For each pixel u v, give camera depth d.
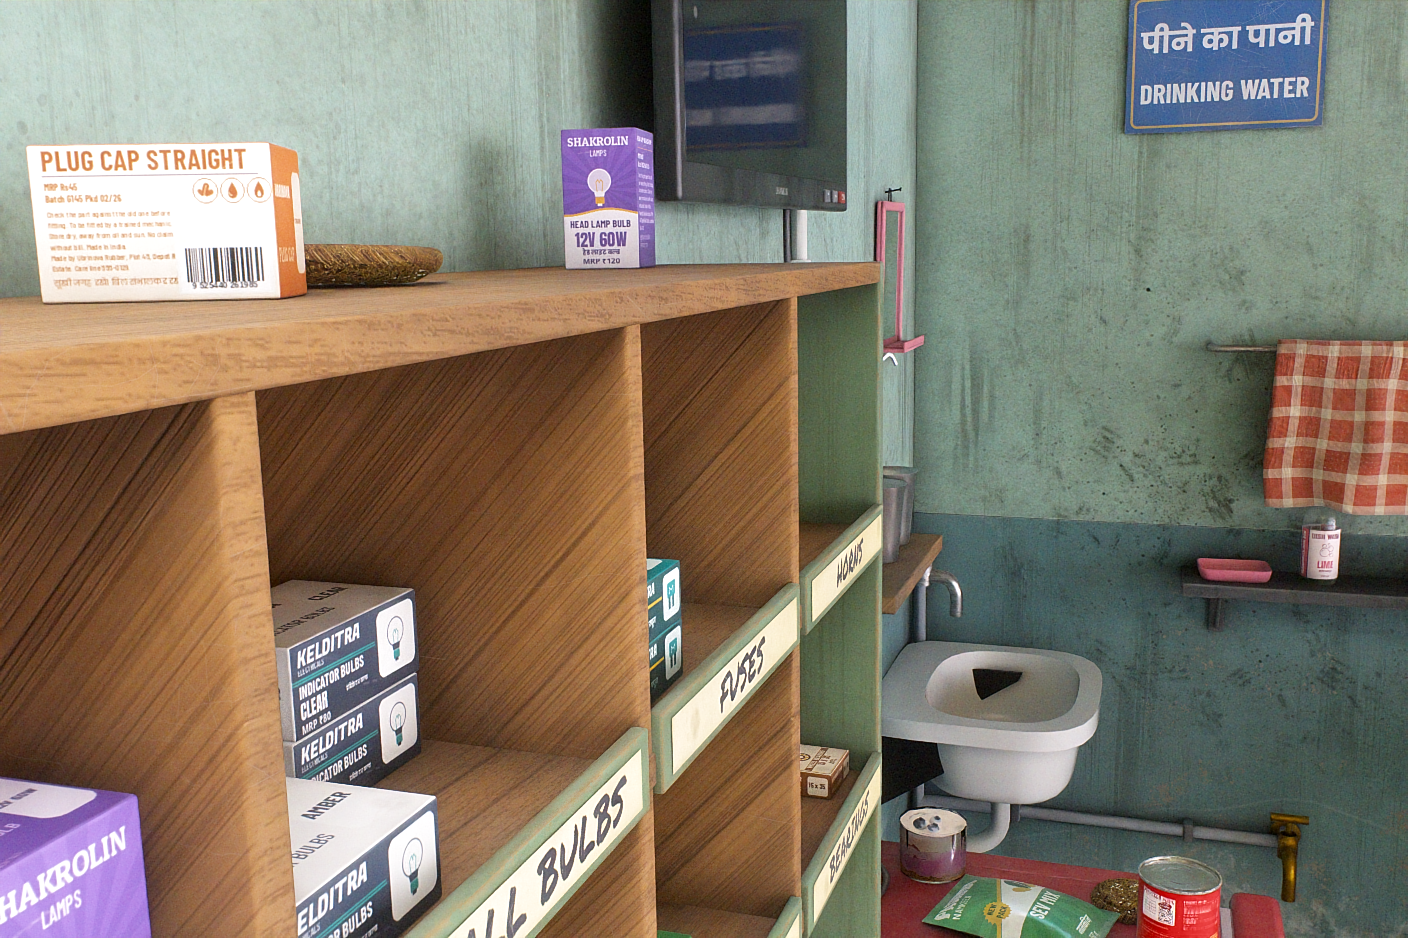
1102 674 2.377
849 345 0.923
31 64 0.521
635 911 0.530
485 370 0.510
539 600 0.519
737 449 0.722
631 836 0.524
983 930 1.336
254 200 0.426
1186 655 2.324
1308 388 2.117
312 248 0.521
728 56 1.089
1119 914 1.371
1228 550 2.271
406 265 0.542
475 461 0.518
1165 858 1.294
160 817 0.302
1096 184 2.238
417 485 0.528
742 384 0.715
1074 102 2.227
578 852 0.453
